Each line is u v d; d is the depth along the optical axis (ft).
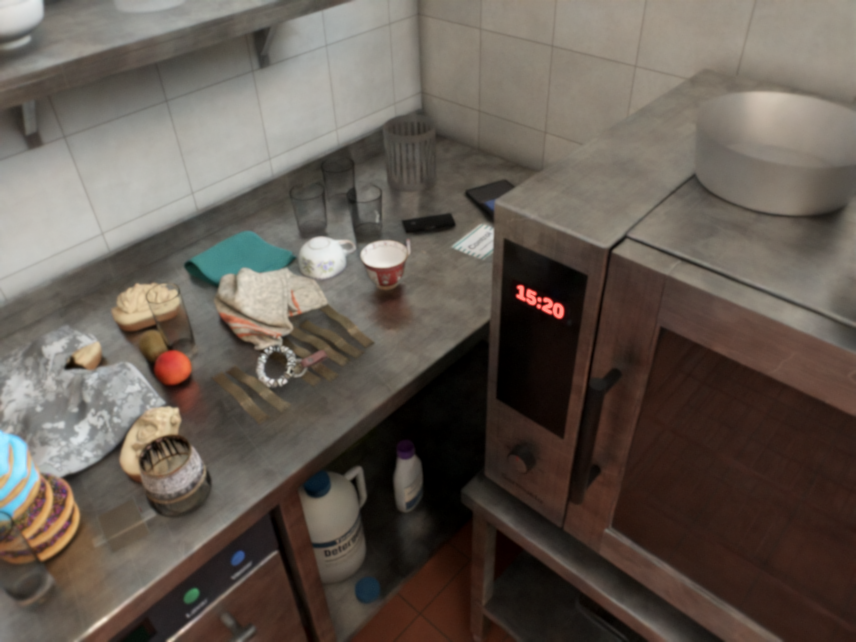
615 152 3.149
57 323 4.049
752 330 2.289
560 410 3.220
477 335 3.933
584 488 3.105
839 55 3.559
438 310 4.036
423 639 5.418
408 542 5.015
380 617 5.570
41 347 3.603
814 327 2.173
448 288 4.201
